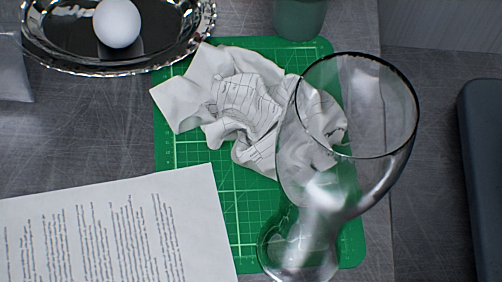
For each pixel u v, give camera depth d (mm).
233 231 649
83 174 665
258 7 769
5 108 689
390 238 662
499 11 1159
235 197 664
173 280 624
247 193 667
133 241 639
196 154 681
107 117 694
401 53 1150
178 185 664
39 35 724
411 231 1012
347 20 771
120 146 681
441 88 1126
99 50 724
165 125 692
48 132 681
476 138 1029
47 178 660
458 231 1018
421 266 990
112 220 646
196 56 708
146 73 720
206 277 627
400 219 1019
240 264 635
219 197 663
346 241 654
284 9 715
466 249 1007
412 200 1034
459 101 1076
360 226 661
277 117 661
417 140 1080
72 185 659
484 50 1247
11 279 615
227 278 628
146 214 650
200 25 722
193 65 712
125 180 665
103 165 671
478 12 1162
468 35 1213
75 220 644
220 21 756
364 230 663
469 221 1027
